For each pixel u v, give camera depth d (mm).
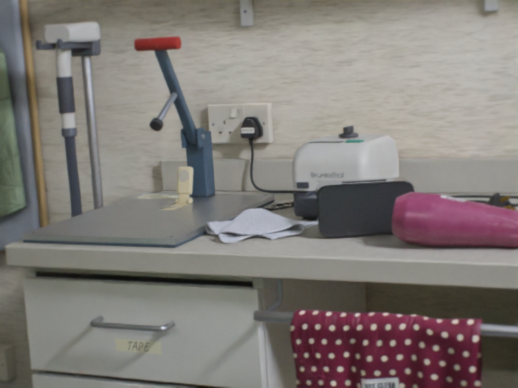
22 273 2475
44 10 2317
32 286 1748
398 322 1407
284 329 1685
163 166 2242
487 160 1959
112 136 2306
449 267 1425
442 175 1999
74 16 2289
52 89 2346
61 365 1754
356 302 2062
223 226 1715
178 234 1653
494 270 1400
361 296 2094
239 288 1596
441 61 1982
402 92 2023
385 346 1414
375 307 2128
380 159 1789
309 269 1510
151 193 2118
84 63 2120
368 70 2043
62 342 1744
